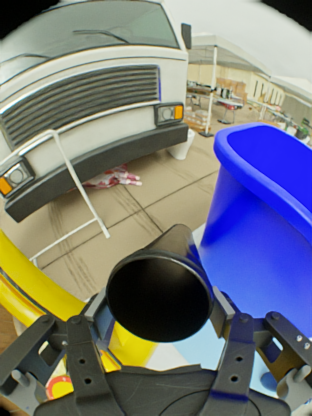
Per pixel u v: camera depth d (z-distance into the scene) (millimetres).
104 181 1600
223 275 219
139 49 552
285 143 184
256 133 172
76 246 1283
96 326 64
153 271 181
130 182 1706
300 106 3080
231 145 141
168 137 1363
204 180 1784
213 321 79
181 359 272
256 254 128
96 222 1442
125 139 1145
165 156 2138
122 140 1136
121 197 1636
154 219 1445
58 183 1002
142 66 699
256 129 163
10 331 577
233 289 217
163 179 1800
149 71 763
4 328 528
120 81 720
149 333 84
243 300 208
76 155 1018
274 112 3483
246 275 163
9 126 449
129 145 1186
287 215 70
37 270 157
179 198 1602
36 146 723
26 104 448
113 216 1480
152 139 1277
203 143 2446
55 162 930
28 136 608
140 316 99
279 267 107
